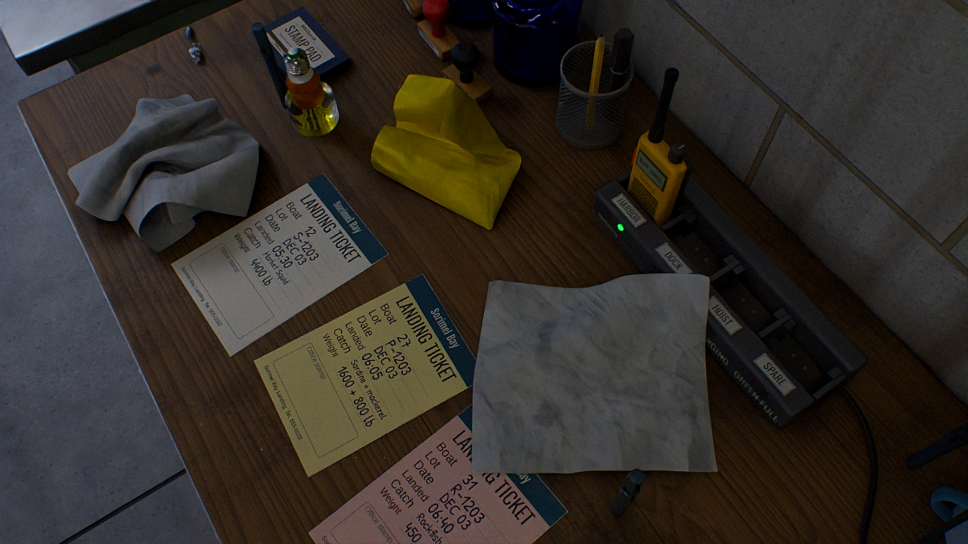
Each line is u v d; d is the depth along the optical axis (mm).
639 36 948
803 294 769
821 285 842
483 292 847
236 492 749
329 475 755
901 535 717
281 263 868
